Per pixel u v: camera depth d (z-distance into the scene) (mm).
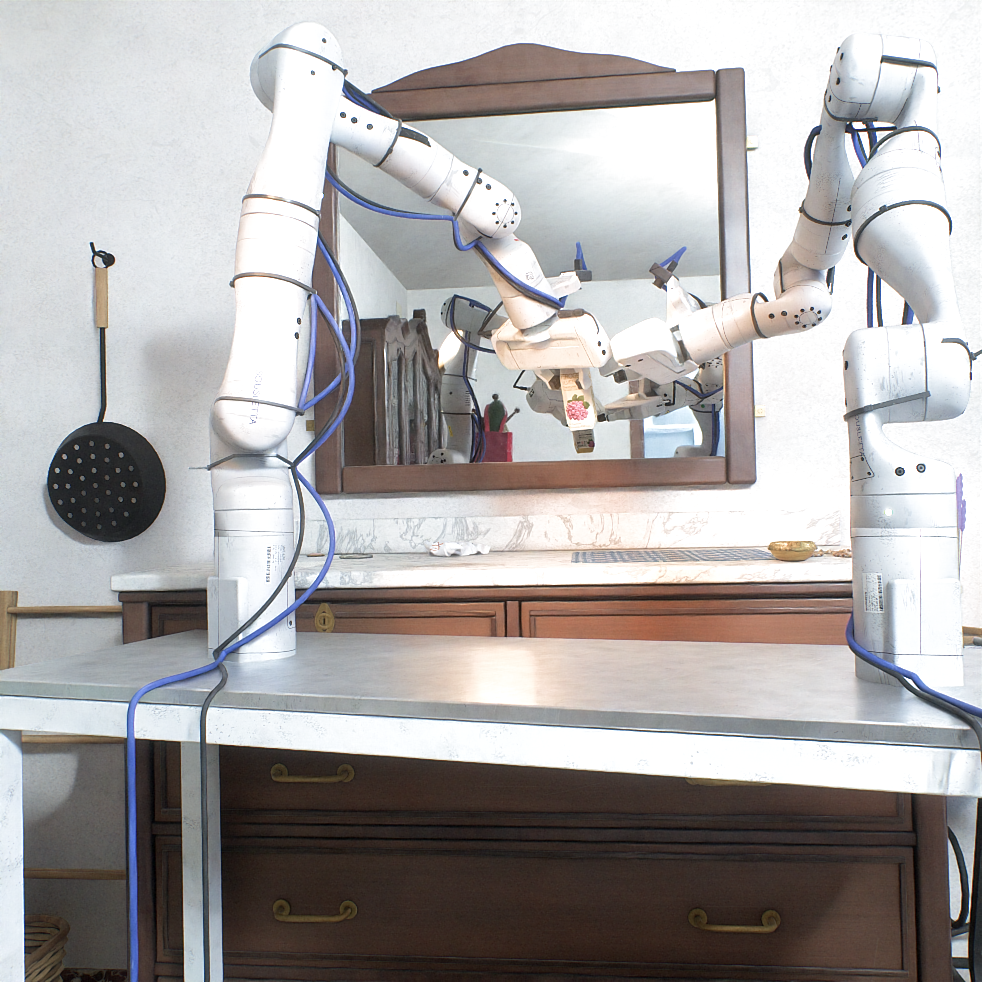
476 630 1383
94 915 1968
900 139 1001
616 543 1838
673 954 1344
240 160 1968
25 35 2024
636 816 1349
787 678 905
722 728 759
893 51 1060
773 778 748
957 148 1816
